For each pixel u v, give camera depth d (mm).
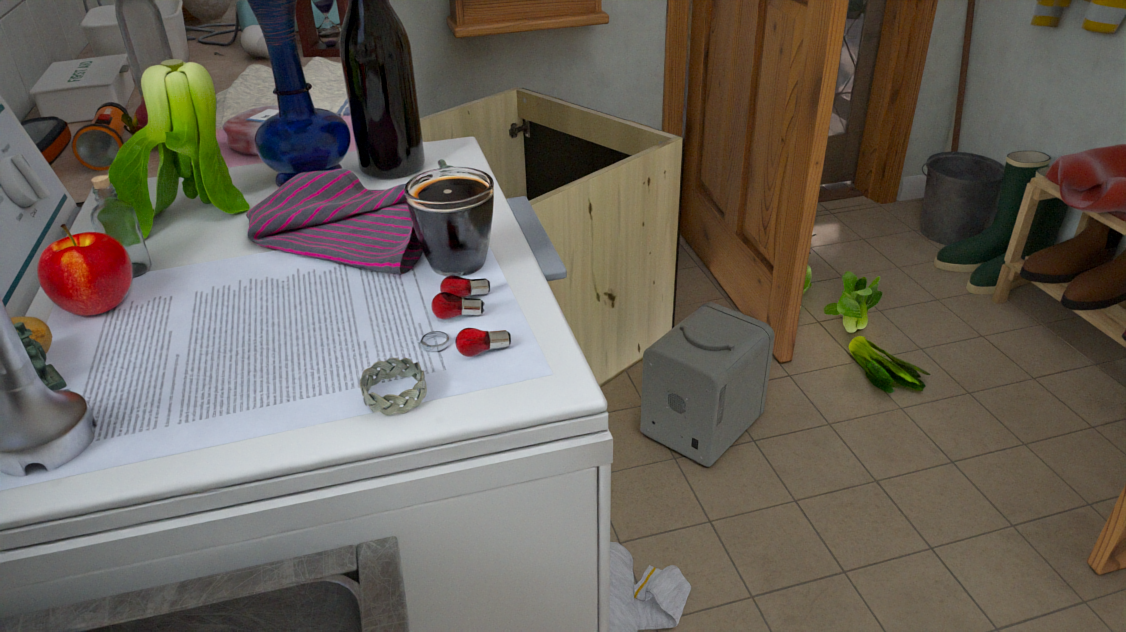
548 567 702
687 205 2697
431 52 2273
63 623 536
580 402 623
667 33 2410
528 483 641
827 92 1769
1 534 540
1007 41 2566
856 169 3098
